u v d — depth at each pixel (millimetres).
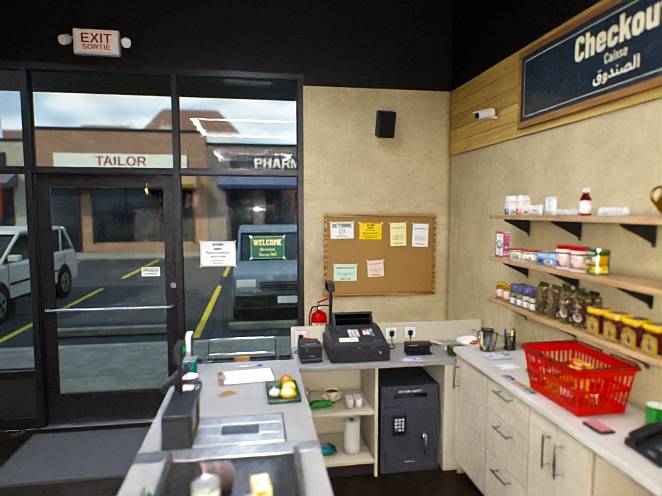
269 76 4125
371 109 4288
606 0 2433
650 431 1877
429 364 3302
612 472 2007
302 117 4198
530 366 2507
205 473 1613
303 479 1691
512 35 3346
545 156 2986
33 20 3802
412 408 3361
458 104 4212
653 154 2177
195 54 4015
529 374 2529
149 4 3927
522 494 2509
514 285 3008
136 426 4107
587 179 2611
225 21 4031
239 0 4035
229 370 2934
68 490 3168
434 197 4449
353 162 4302
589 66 2532
